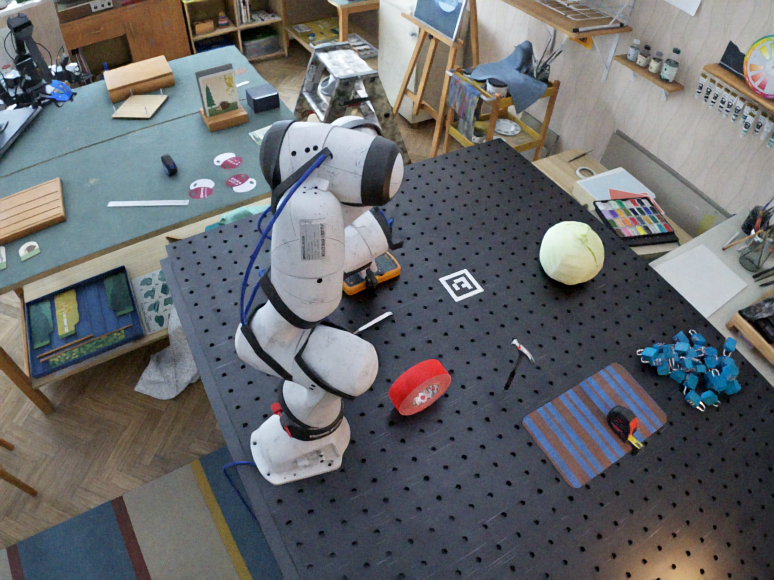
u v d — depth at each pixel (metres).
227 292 1.392
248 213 2.487
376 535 0.994
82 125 2.104
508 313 1.361
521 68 2.417
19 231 1.606
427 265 1.472
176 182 1.818
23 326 2.076
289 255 0.700
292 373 0.829
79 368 1.929
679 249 1.677
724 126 1.845
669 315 1.365
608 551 0.953
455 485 1.053
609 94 2.326
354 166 0.697
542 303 1.386
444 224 1.588
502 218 1.614
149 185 1.807
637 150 2.276
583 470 1.070
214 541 1.700
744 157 1.814
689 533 0.966
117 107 2.200
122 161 1.911
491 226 1.588
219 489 1.828
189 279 1.420
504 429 1.140
